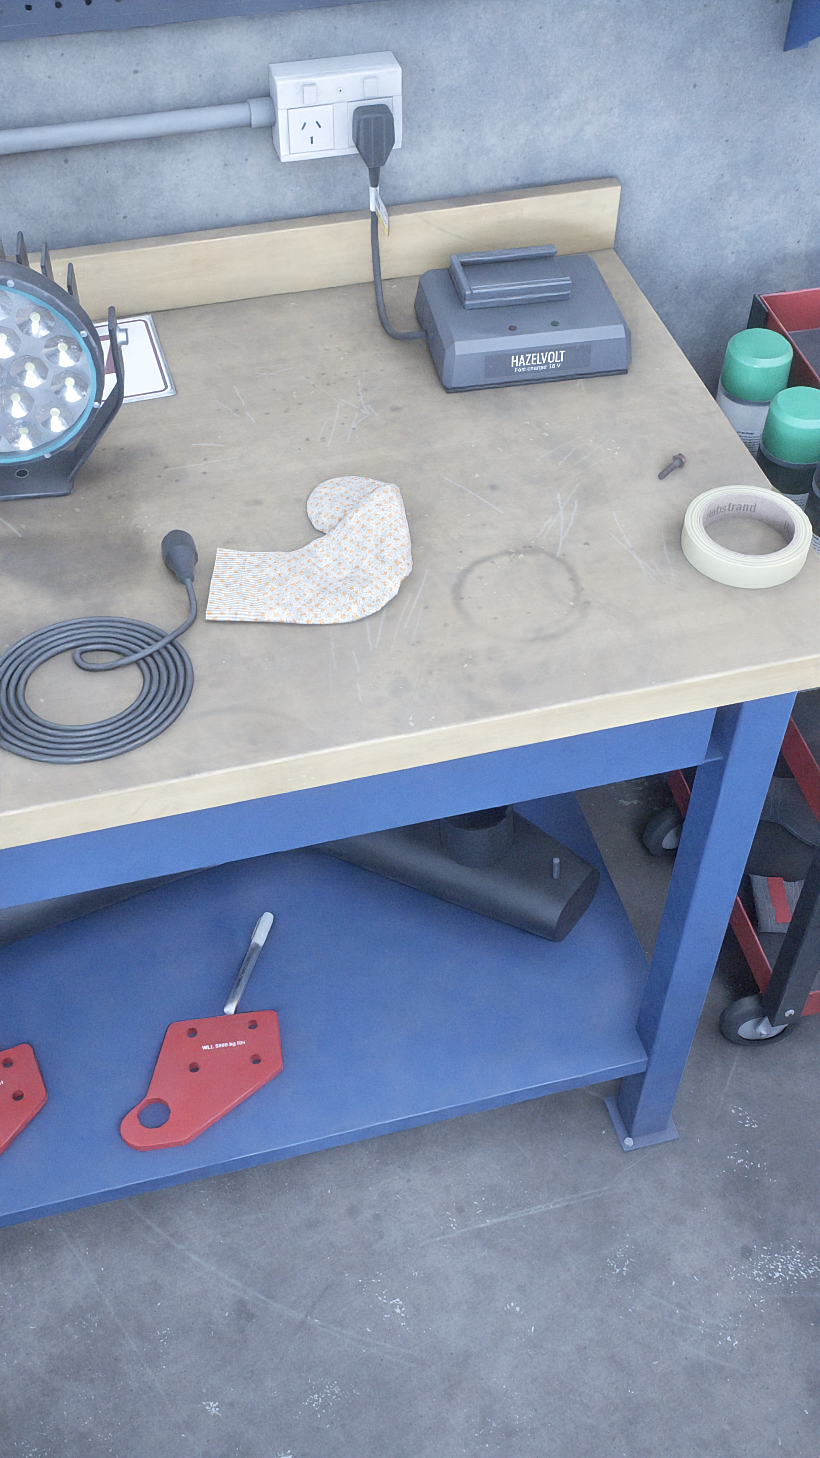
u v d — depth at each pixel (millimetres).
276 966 1762
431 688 1110
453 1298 1697
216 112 1330
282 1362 1649
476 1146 1823
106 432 1319
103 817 1058
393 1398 1624
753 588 1185
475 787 1221
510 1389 1631
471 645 1141
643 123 1471
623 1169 1803
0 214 1368
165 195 1396
